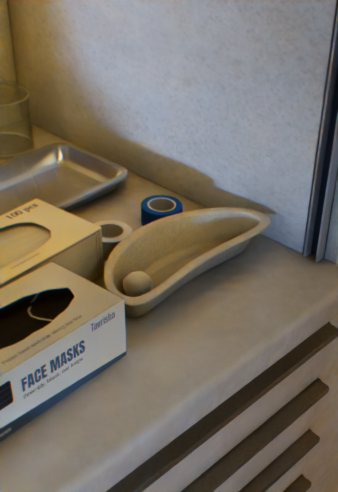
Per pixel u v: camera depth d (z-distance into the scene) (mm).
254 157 941
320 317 901
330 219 931
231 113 931
